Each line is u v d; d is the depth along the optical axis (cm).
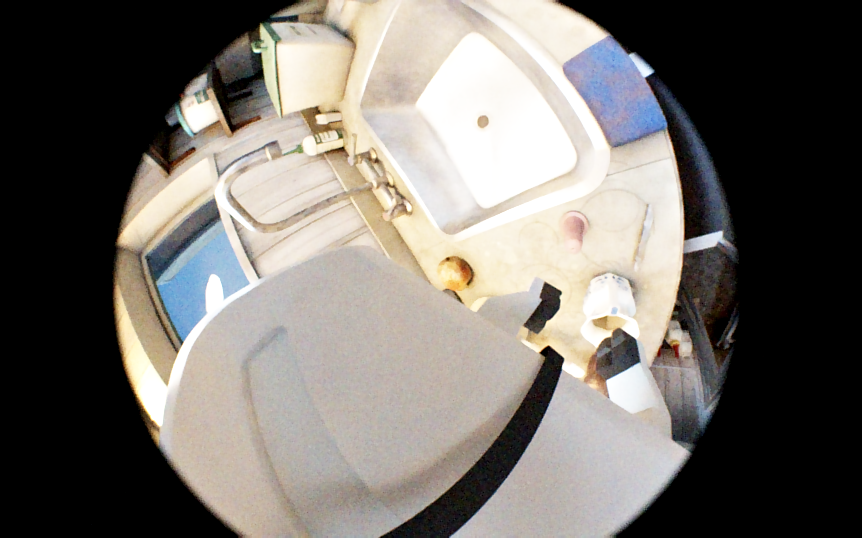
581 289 20.7
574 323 24.7
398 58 14.7
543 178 27.9
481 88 20.6
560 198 16.0
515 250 27.4
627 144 5.5
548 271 24.3
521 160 28.8
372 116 29.0
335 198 31.0
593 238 15.4
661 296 8.9
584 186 12.6
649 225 7.7
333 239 43.7
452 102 27.3
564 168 22.8
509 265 30.4
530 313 5.4
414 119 35.6
